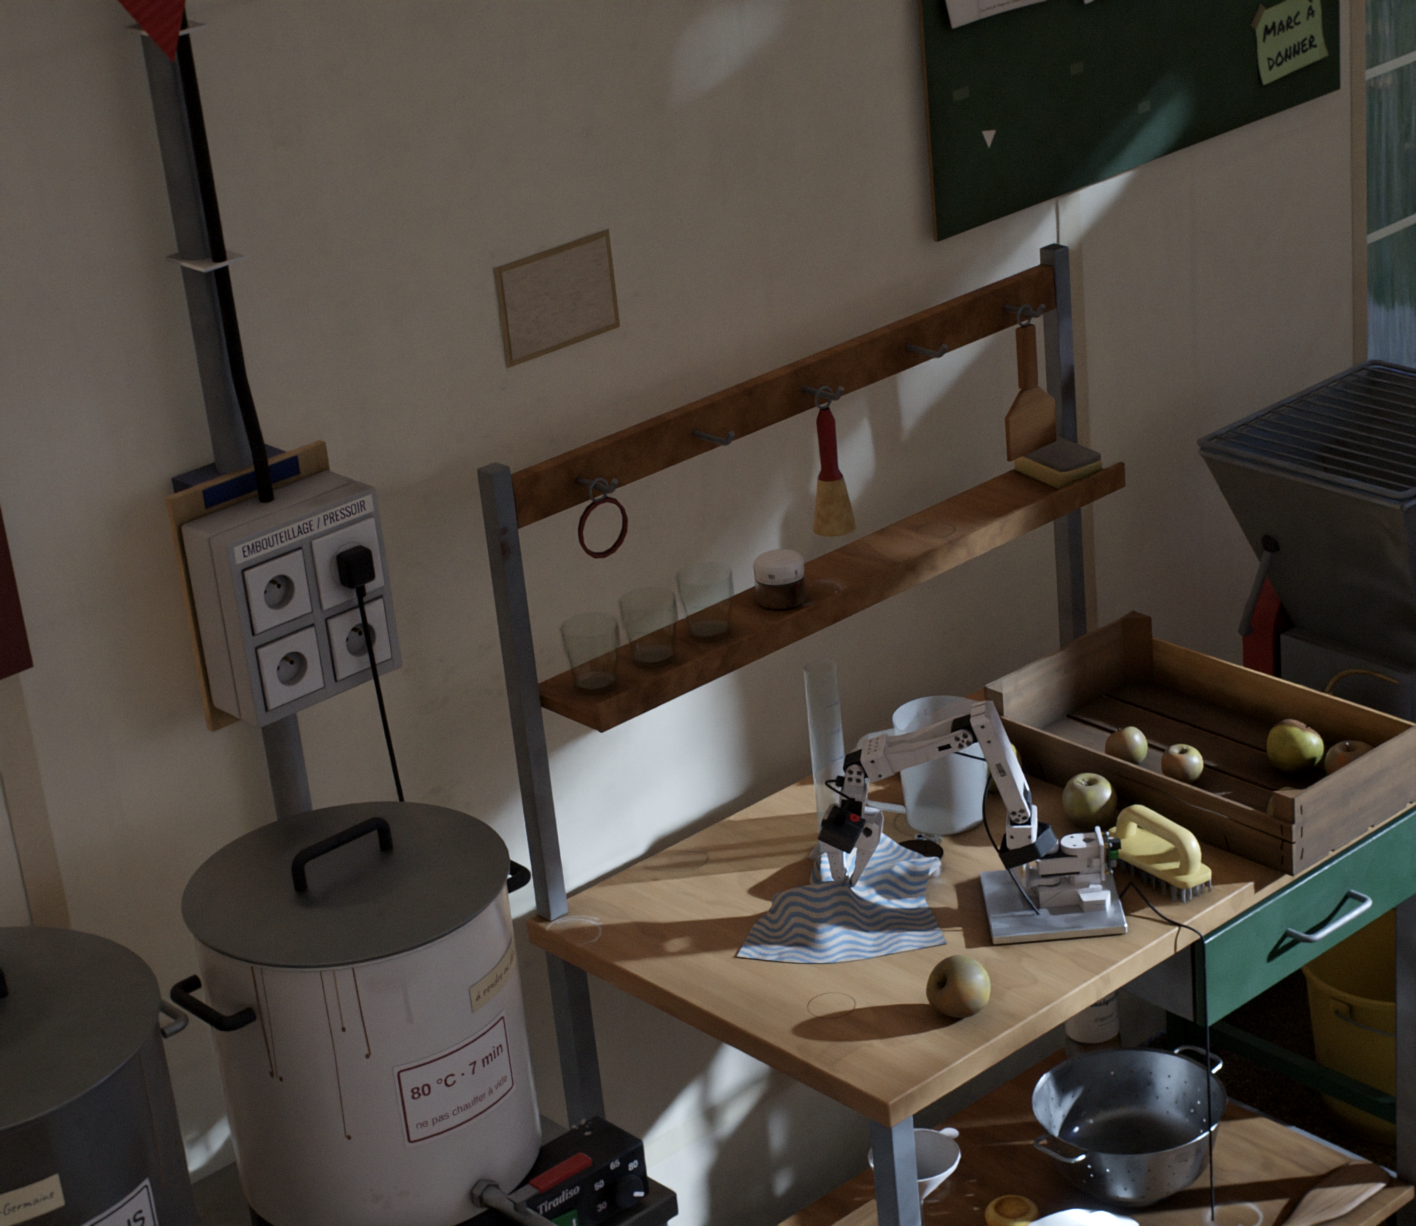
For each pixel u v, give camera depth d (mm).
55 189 3155
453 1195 3183
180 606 3394
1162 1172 4015
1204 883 3624
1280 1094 4691
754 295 3865
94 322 3227
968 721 3510
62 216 3168
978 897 3641
